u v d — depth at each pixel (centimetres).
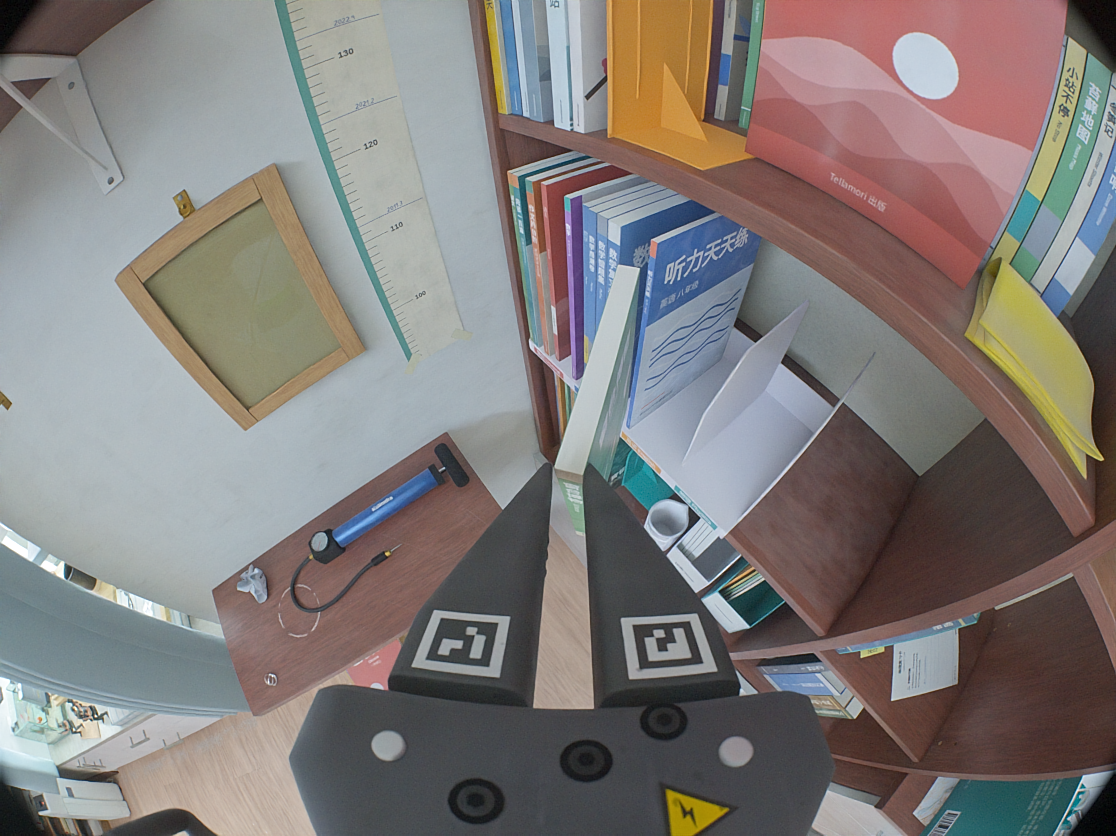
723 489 44.0
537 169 37.1
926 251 16.4
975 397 12.5
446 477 62.9
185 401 32.9
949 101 9.3
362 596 52.1
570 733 5.2
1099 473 7.0
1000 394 11.1
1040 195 9.1
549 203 36.5
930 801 19.7
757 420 48.9
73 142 8.1
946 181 12.6
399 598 52.1
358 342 43.5
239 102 19.4
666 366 43.7
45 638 15.5
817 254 17.5
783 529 40.7
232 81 17.5
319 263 34.1
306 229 32.3
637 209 31.0
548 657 107.7
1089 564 6.3
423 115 31.5
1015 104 5.7
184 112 16.3
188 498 39.4
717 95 28.3
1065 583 18.5
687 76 24.3
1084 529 6.8
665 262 30.2
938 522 27.4
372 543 56.9
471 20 24.4
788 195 20.0
